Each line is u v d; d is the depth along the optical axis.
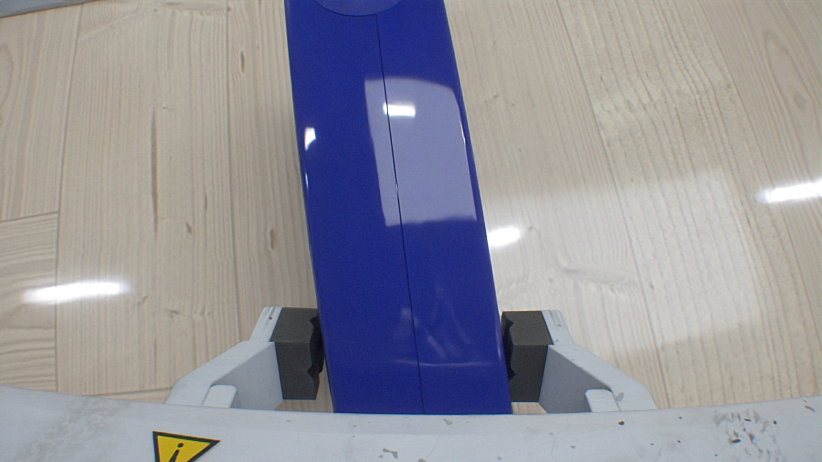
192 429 0.083
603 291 0.189
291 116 0.207
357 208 0.122
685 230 0.196
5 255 0.187
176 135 0.203
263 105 0.208
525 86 0.213
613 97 0.213
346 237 0.121
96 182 0.197
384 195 0.122
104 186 0.196
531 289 0.189
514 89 0.213
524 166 0.203
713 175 0.204
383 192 0.122
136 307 0.183
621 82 0.215
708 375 0.180
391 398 0.118
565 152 0.205
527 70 0.216
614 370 0.111
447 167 0.124
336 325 0.120
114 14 0.221
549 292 0.188
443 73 0.128
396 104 0.125
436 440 0.083
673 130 0.209
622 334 0.184
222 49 0.216
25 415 0.082
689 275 0.191
